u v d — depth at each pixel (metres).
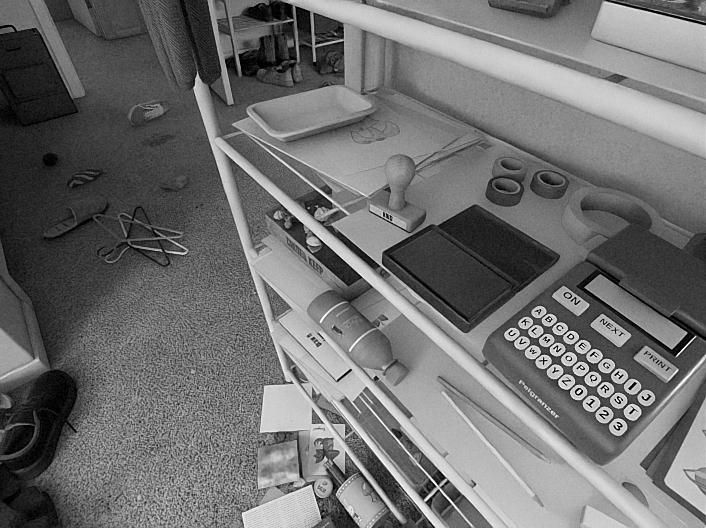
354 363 0.571
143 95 2.500
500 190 0.484
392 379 0.525
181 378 1.120
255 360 1.165
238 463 0.962
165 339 1.212
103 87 2.594
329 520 0.838
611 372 0.267
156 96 2.489
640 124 0.141
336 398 0.766
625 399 0.255
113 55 3.046
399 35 0.210
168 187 1.754
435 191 0.481
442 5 0.225
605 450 0.242
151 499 0.902
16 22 2.102
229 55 2.920
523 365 0.280
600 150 0.524
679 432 0.273
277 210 0.738
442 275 0.363
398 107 0.637
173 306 1.303
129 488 0.917
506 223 0.426
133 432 1.010
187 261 1.451
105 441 0.992
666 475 0.253
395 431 0.941
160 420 1.034
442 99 0.694
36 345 1.121
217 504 0.898
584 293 0.307
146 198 1.722
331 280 0.645
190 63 0.351
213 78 0.391
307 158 0.518
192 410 1.055
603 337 0.283
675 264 0.317
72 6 3.626
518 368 0.282
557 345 0.284
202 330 1.237
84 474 0.936
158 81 2.666
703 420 0.279
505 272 0.382
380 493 0.866
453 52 0.188
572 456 0.267
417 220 0.418
